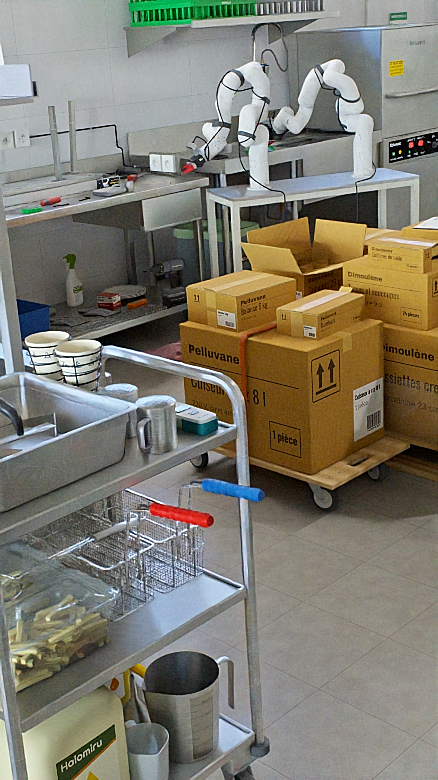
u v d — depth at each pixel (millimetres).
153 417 1856
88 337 5114
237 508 3699
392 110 6346
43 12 5359
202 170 5541
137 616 2012
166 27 5492
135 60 5841
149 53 5903
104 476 1801
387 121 6332
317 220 4375
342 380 3583
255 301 3690
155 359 2092
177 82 6092
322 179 5519
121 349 2164
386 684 2691
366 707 2608
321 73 5392
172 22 5493
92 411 1908
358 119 5414
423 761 2412
